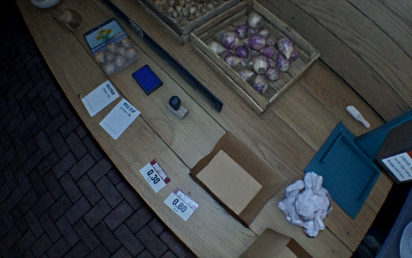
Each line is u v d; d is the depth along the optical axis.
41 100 1.477
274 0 0.673
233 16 0.719
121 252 1.172
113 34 0.691
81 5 0.757
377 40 0.493
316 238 0.522
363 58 0.566
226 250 0.503
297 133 0.625
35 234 1.133
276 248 0.385
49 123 1.418
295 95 0.667
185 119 0.616
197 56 0.692
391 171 0.385
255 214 0.406
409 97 0.511
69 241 1.154
